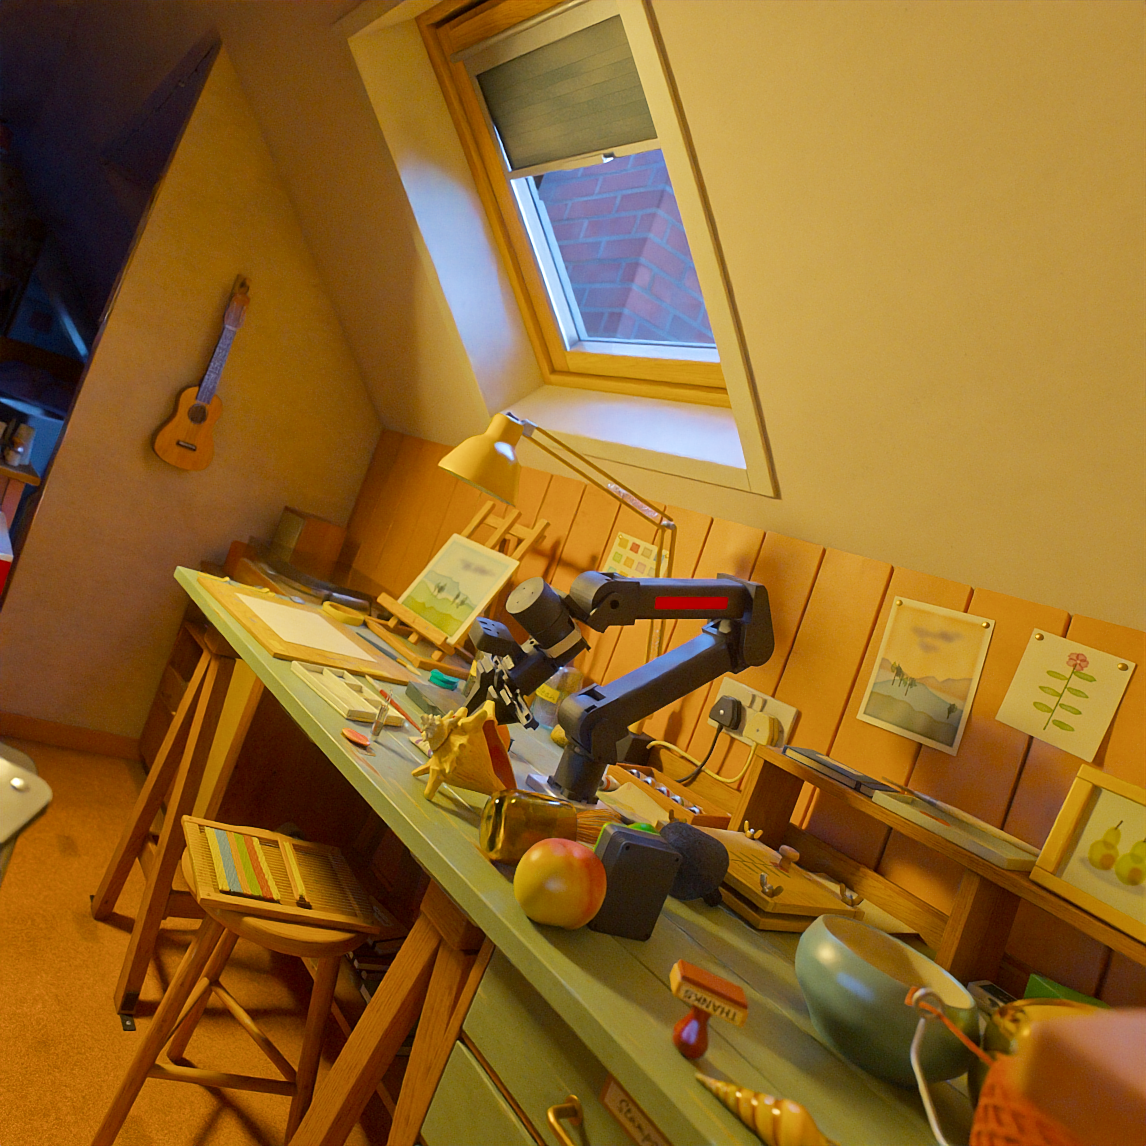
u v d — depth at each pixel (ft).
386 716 3.547
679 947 2.456
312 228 8.139
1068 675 3.189
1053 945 2.957
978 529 3.470
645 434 5.466
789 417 4.155
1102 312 2.678
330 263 8.174
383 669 4.804
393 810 2.880
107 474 7.836
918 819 3.077
